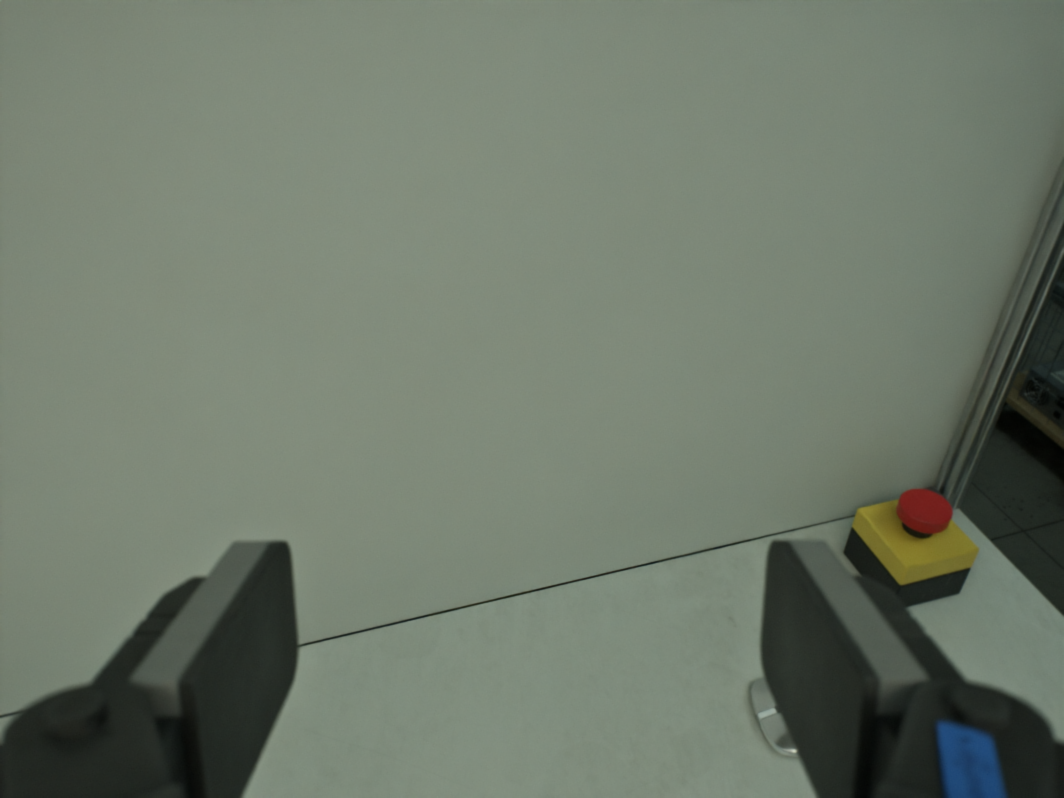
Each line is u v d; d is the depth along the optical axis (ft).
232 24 1.376
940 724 0.267
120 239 1.518
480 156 1.625
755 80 1.703
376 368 1.830
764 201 1.877
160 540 1.924
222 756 0.324
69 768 0.250
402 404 1.904
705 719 2.108
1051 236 2.123
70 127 1.393
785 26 1.656
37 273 1.510
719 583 2.437
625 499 2.301
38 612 1.940
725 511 2.456
